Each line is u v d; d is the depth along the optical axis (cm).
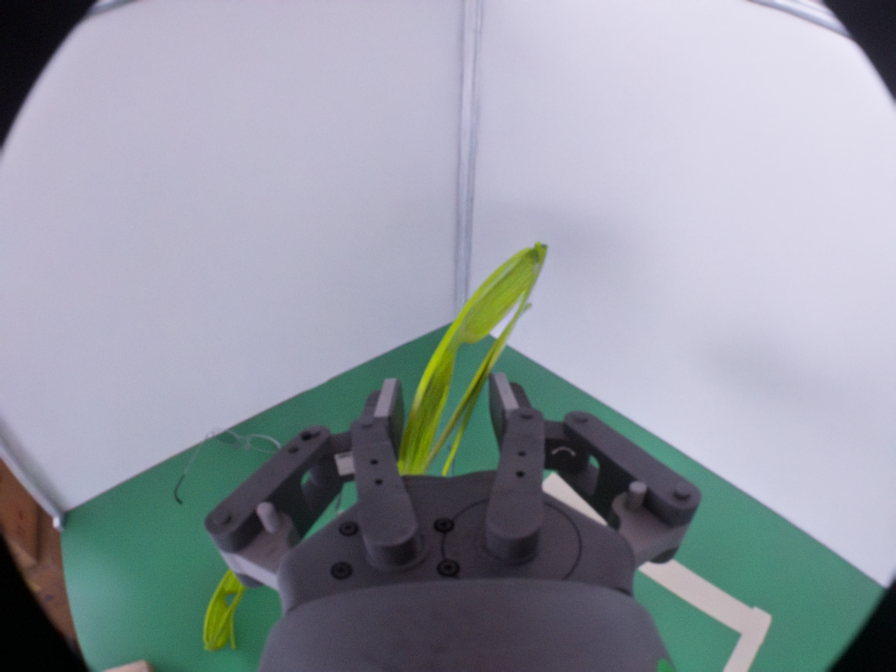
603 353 55.3
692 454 47.7
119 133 22.0
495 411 15.1
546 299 60.1
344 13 32.5
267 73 31.5
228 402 48.6
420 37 41.6
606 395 57.7
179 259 35.2
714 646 23.1
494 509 7.4
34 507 36.6
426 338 72.5
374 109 44.1
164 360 38.4
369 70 40.1
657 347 47.4
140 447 38.7
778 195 26.9
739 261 33.9
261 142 36.1
